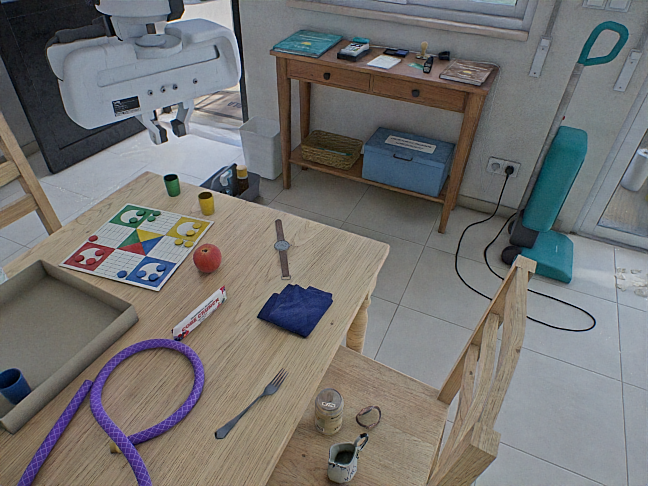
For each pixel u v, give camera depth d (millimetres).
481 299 2047
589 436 1565
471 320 1951
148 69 477
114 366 852
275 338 925
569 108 2076
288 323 928
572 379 1739
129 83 468
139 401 810
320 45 2175
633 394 1696
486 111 2241
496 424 1589
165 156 2941
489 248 2323
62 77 434
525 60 2037
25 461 725
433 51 2181
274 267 1086
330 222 2452
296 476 1001
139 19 437
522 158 2302
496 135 2289
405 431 1087
